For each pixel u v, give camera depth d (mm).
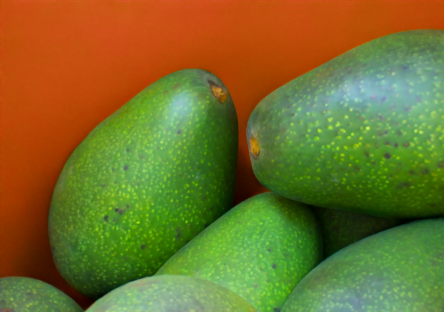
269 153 306
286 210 329
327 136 295
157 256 337
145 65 363
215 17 355
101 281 345
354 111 292
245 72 373
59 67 346
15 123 347
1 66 330
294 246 321
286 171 304
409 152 287
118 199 332
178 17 353
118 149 334
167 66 366
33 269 387
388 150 289
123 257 337
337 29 354
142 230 333
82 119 366
